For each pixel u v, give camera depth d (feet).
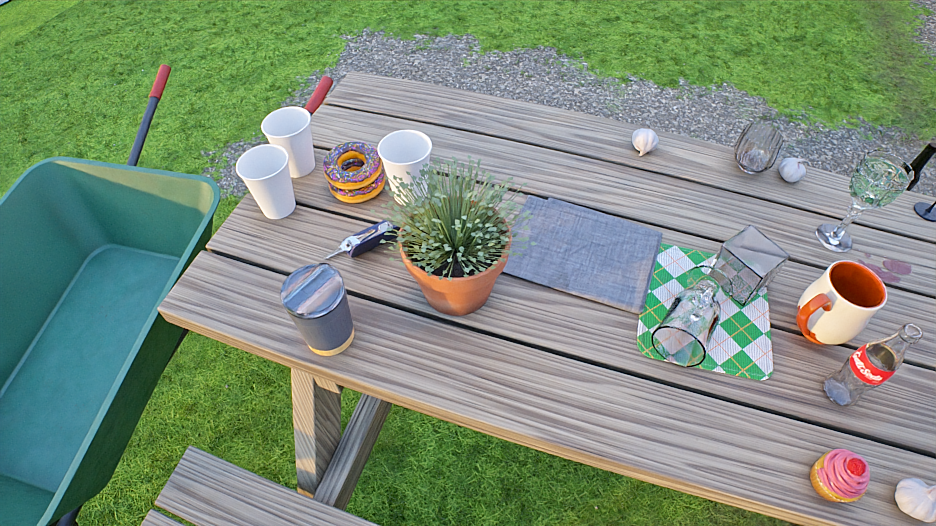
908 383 2.370
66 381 3.851
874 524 1.989
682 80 8.207
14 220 3.934
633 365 2.480
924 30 9.450
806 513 2.029
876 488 2.076
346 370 2.485
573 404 2.365
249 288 2.780
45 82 8.687
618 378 2.437
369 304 2.710
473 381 2.444
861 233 2.967
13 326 3.910
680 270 2.807
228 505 3.014
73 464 2.757
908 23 9.625
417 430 4.817
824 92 8.083
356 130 3.577
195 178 3.875
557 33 9.098
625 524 4.265
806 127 7.499
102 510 4.331
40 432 3.636
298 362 2.529
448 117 3.644
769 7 9.925
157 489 4.456
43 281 4.127
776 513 2.095
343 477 3.253
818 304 2.224
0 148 7.546
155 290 4.270
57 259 4.235
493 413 2.347
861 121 7.614
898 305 2.648
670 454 2.209
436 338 2.585
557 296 2.728
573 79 8.192
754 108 7.770
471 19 9.435
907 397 2.326
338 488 3.210
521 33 9.097
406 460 4.646
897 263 2.815
